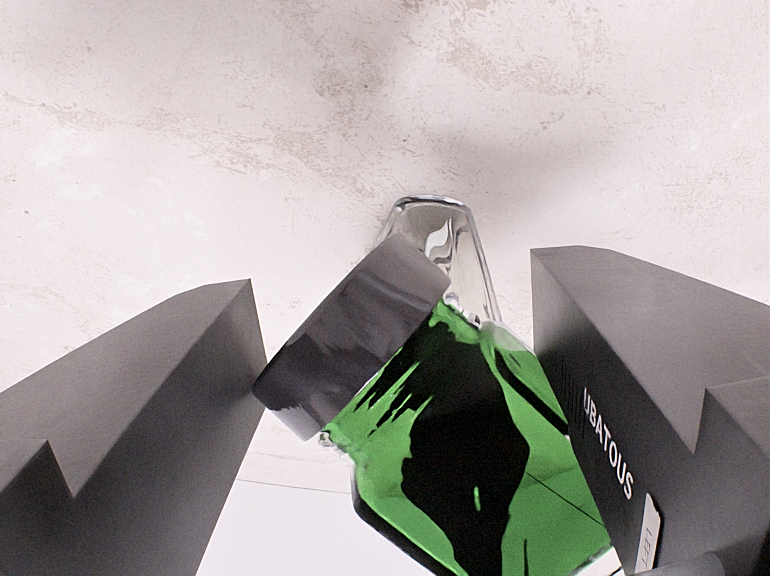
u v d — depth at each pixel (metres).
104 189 0.234
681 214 0.311
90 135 0.207
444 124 0.236
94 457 0.050
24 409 0.062
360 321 0.086
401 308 0.088
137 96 0.197
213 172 0.239
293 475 0.649
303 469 0.631
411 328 0.088
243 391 0.099
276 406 0.093
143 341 0.083
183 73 0.193
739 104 0.236
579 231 0.313
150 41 0.177
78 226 0.251
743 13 0.188
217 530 0.586
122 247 0.270
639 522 0.053
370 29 0.191
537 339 0.109
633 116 0.241
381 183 0.262
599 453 0.069
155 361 0.074
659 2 0.186
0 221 0.235
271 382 0.090
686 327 0.065
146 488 0.058
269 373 0.089
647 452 0.052
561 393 0.091
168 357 0.075
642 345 0.062
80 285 0.290
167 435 0.066
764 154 0.269
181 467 0.069
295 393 0.089
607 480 0.066
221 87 0.202
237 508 0.621
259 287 0.318
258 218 0.270
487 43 0.202
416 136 0.240
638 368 0.056
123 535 0.051
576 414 0.081
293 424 0.094
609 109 0.236
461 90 0.221
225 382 0.090
